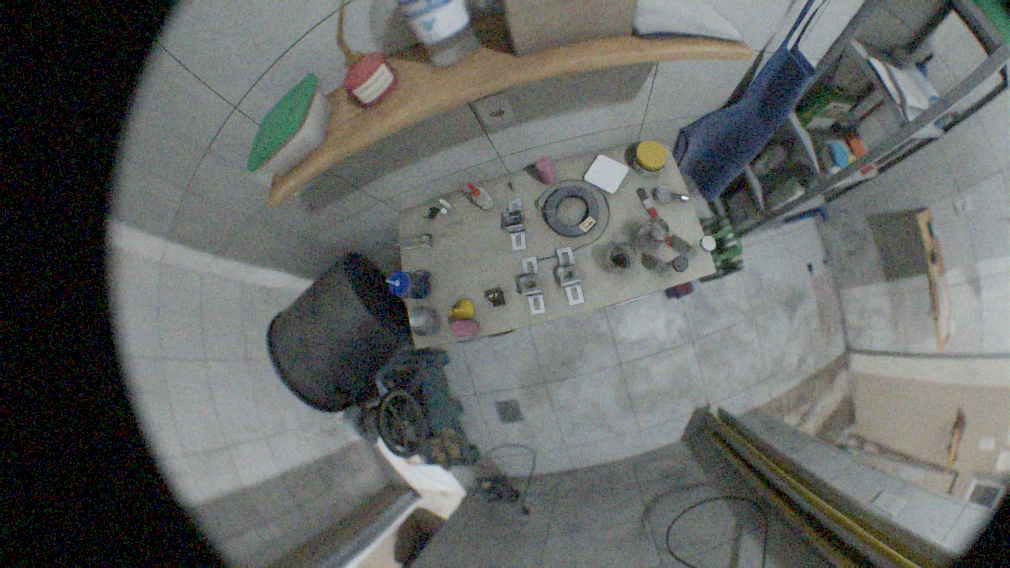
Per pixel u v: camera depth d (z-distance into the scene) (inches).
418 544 37.46
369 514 31.55
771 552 14.27
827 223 60.35
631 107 27.87
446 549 23.98
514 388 57.83
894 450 29.75
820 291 61.33
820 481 17.22
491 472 52.59
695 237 32.50
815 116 27.69
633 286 31.36
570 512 36.26
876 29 13.28
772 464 25.13
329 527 20.30
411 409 46.23
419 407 45.66
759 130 29.30
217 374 14.30
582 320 61.13
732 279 62.62
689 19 11.85
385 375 48.88
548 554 24.82
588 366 58.92
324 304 29.23
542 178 32.24
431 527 46.37
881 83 14.29
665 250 32.20
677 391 57.27
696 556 19.03
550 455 54.06
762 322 60.17
